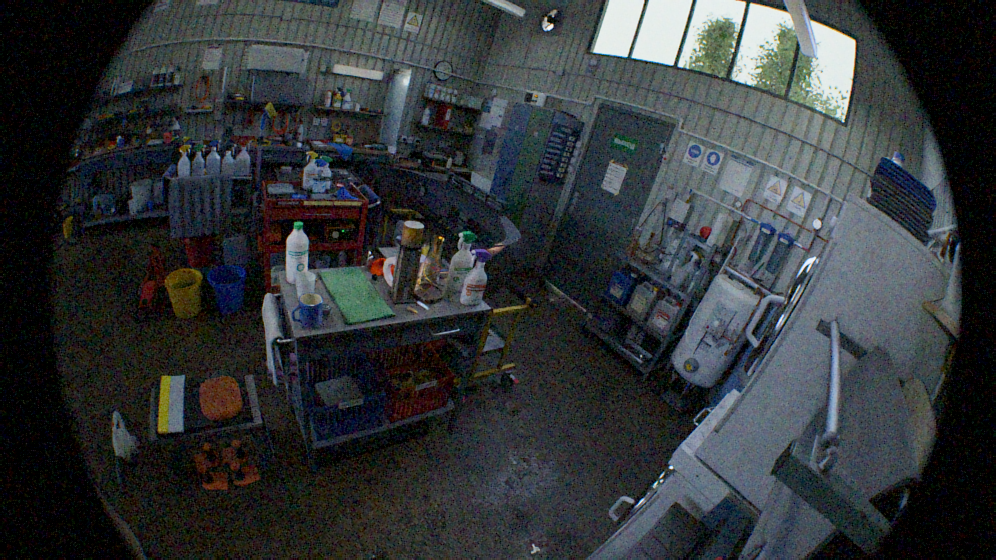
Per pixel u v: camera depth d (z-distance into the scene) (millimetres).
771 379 763
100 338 1366
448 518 1470
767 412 769
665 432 2385
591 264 3653
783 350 738
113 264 1960
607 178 3392
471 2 3929
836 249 618
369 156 3893
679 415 2583
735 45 2206
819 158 1899
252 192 3206
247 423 1099
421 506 1487
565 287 3949
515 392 2389
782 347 740
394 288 1394
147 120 2340
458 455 1814
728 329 2217
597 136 3416
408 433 1802
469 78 4548
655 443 2261
